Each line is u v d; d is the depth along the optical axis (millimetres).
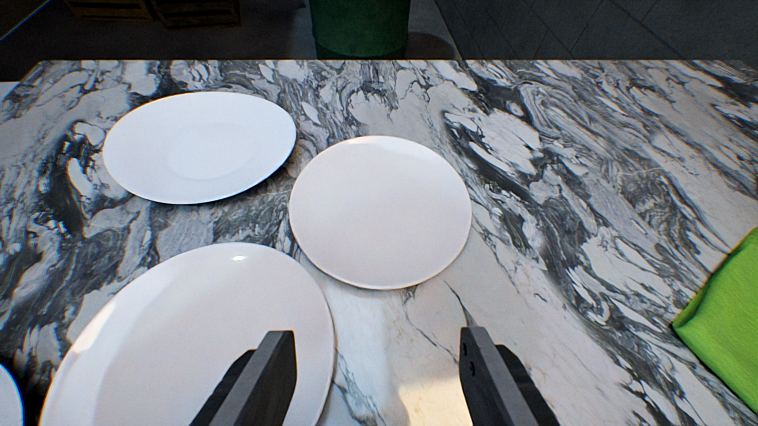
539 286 287
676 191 375
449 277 286
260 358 75
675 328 265
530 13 1359
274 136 355
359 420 217
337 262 271
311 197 313
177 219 299
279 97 421
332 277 277
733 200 373
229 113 378
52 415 192
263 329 240
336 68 474
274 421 74
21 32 1954
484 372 70
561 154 398
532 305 276
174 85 419
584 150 406
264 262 266
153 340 230
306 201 308
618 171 388
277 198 323
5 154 328
